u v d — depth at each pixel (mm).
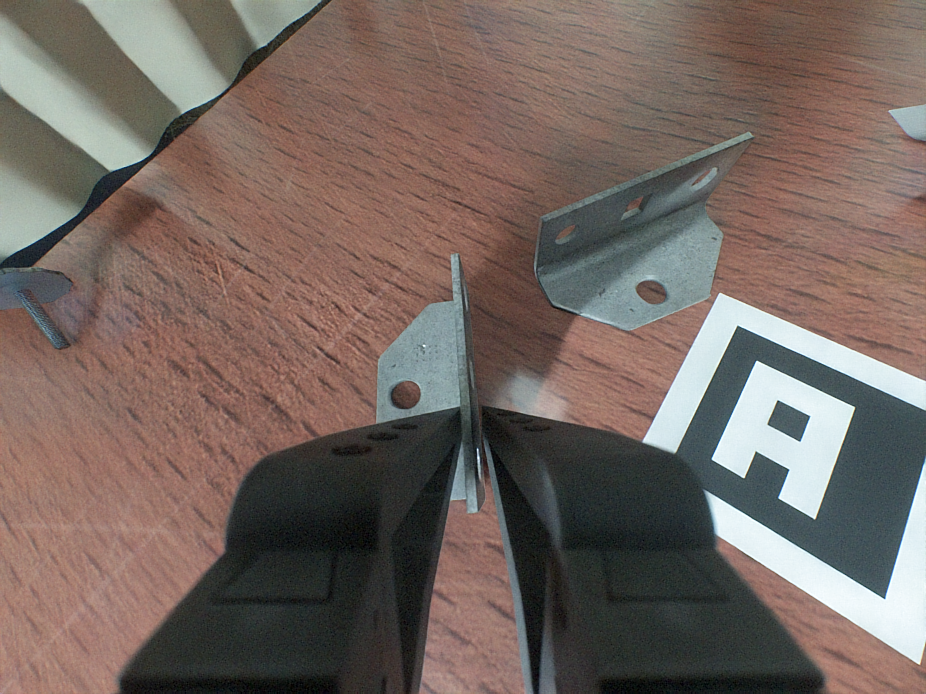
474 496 88
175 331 168
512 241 163
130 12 190
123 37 196
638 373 133
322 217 184
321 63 236
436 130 197
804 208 149
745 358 129
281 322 162
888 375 121
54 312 183
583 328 142
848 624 99
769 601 103
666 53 196
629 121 181
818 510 110
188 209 199
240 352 159
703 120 175
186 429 149
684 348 134
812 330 130
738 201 155
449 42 226
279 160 205
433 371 140
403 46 231
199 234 191
